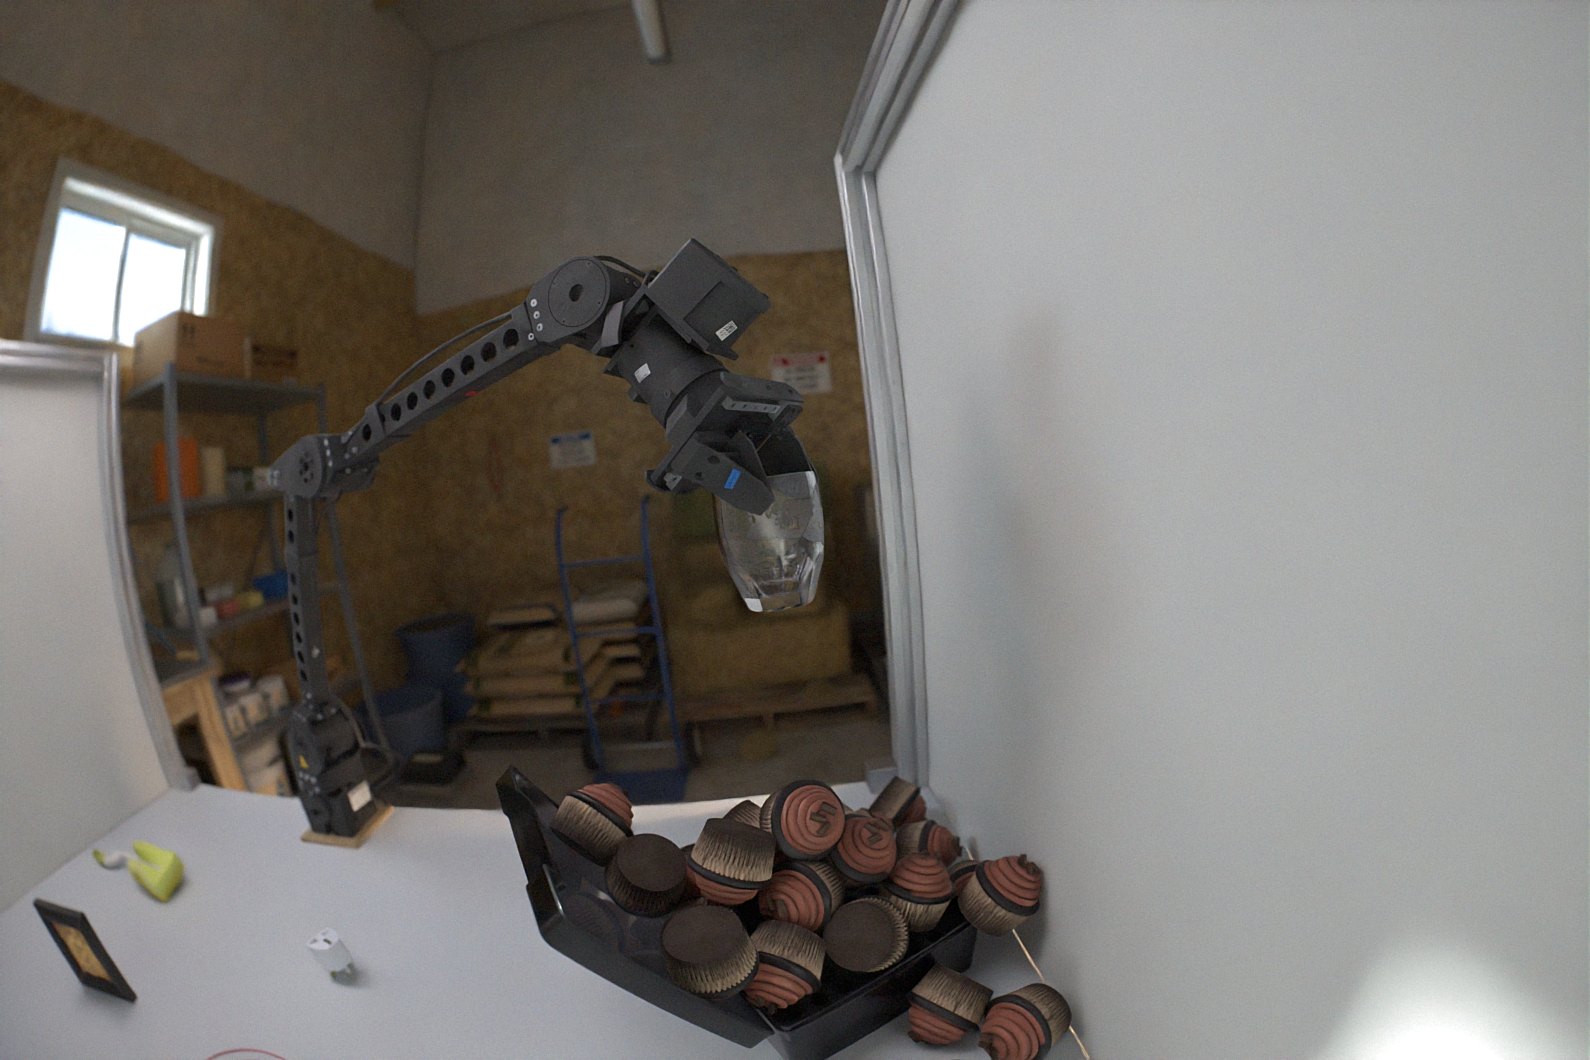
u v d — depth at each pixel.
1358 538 0.143
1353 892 0.127
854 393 3.788
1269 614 0.191
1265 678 0.193
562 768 2.490
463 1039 0.353
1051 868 0.398
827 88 3.474
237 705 1.462
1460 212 0.074
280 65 1.676
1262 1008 0.156
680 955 0.322
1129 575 0.296
